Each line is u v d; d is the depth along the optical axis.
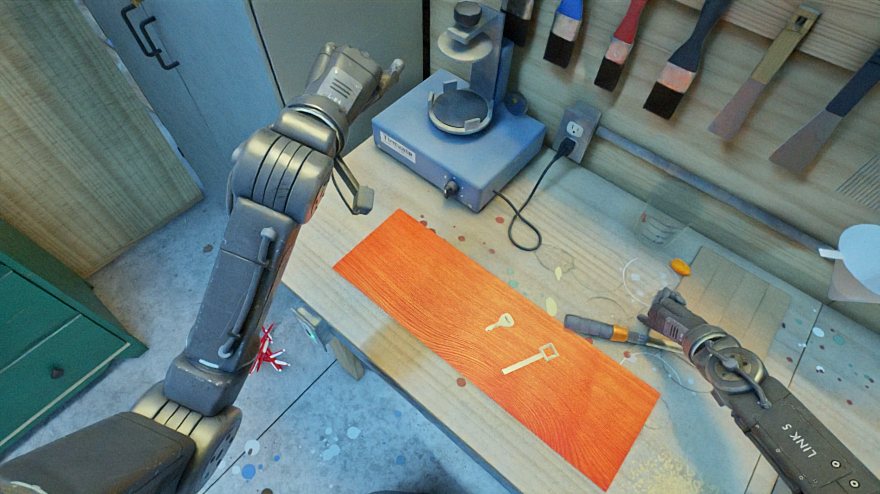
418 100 0.995
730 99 0.691
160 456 0.346
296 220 0.393
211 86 1.029
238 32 0.761
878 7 0.538
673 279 0.869
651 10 0.720
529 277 0.862
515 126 0.959
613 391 0.750
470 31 0.771
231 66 0.877
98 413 1.542
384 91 0.499
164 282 1.813
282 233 0.386
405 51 1.053
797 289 0.865
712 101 0.751
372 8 0.898
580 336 0.802
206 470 0.440
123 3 1.050
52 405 1.467
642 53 0.774
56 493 0.261
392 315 0.811
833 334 0.817
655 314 0.719
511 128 0.956
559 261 0.883
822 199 0.739
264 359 1.633
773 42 0.614
